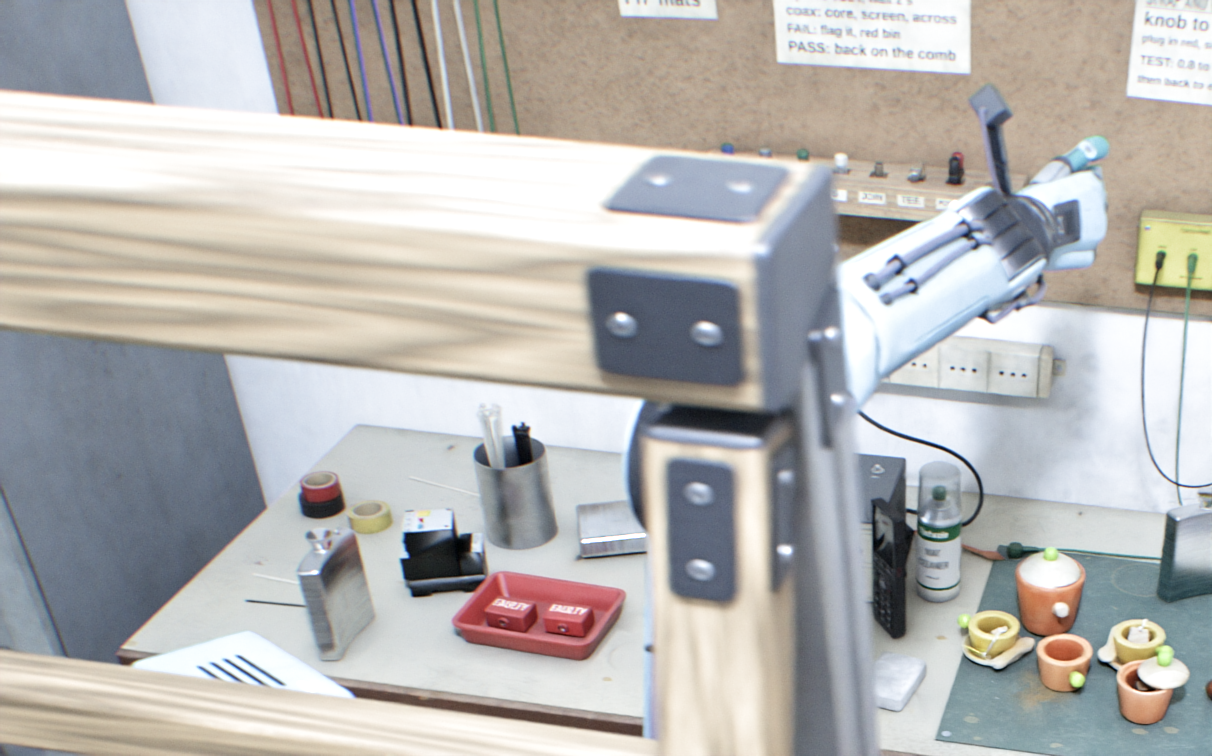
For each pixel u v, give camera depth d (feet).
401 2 5.749
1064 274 5.917
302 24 5.863
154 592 6.525
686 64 5.700
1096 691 5.519
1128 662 5.568
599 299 1.445
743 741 1.678
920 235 3.741
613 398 6.644
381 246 1.461
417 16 5.634
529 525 6.117
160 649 5.601
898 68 5.573
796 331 1.513
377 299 1.495
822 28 5.538
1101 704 5.462
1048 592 5.603
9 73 5.417
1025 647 5.615
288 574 5.992
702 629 1.624
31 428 5.732
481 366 1.518
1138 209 5.723
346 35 5.858
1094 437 6.359
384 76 5.926
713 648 1.632
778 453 1.564
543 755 1.971
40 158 1.523
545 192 1.483
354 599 5.631
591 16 5.659
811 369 1.584
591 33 5.695
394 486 6.520
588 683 5.503
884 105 5.663
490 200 1.464
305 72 5.971
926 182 5.630
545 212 1.444
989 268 3.839
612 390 1.508
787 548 1.627
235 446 6.932
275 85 6.023
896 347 3.477
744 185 1.481
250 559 6.067
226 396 6.824
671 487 1.550
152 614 6.531
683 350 1.460
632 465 3.083
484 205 1.454
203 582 5.937
